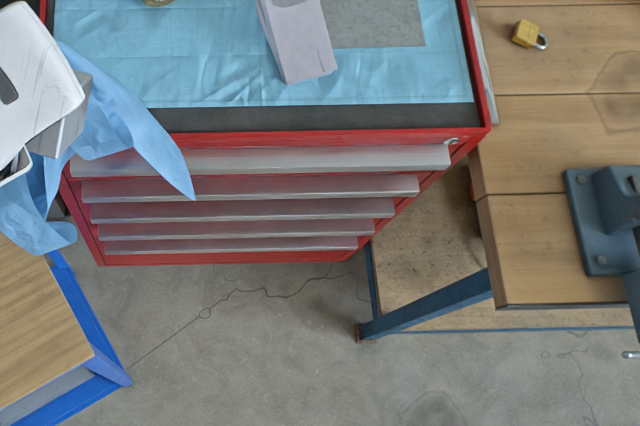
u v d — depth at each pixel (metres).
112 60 0.976
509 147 1.021
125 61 0.976
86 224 1.339
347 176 1.088
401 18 1.001
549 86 1.057
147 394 1.736
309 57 0.949
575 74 1.065
